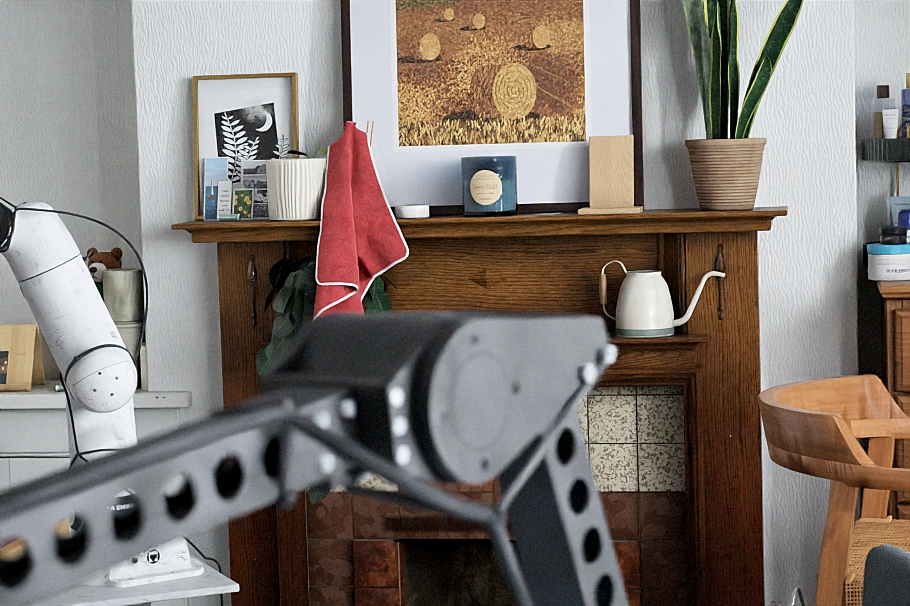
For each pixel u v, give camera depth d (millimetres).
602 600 1028
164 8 4534
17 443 4659
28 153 4864
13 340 4731
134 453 730
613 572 1009
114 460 723
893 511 4171
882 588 2508
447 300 4475
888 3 4512
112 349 3331
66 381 3350
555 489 968
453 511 821
